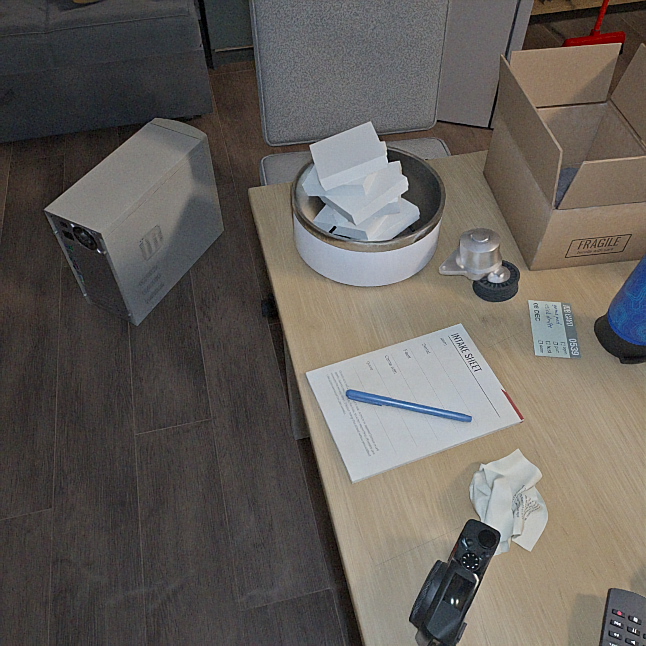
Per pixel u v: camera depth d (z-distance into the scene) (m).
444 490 0.649
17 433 1.530
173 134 1.701
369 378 0.729
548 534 0.619
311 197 0.893
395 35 1.318
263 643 1.229
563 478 0.656
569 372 0.741
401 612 0.575
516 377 0.737
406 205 0.840
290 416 1.552
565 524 0.625
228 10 2.405
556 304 0.805
